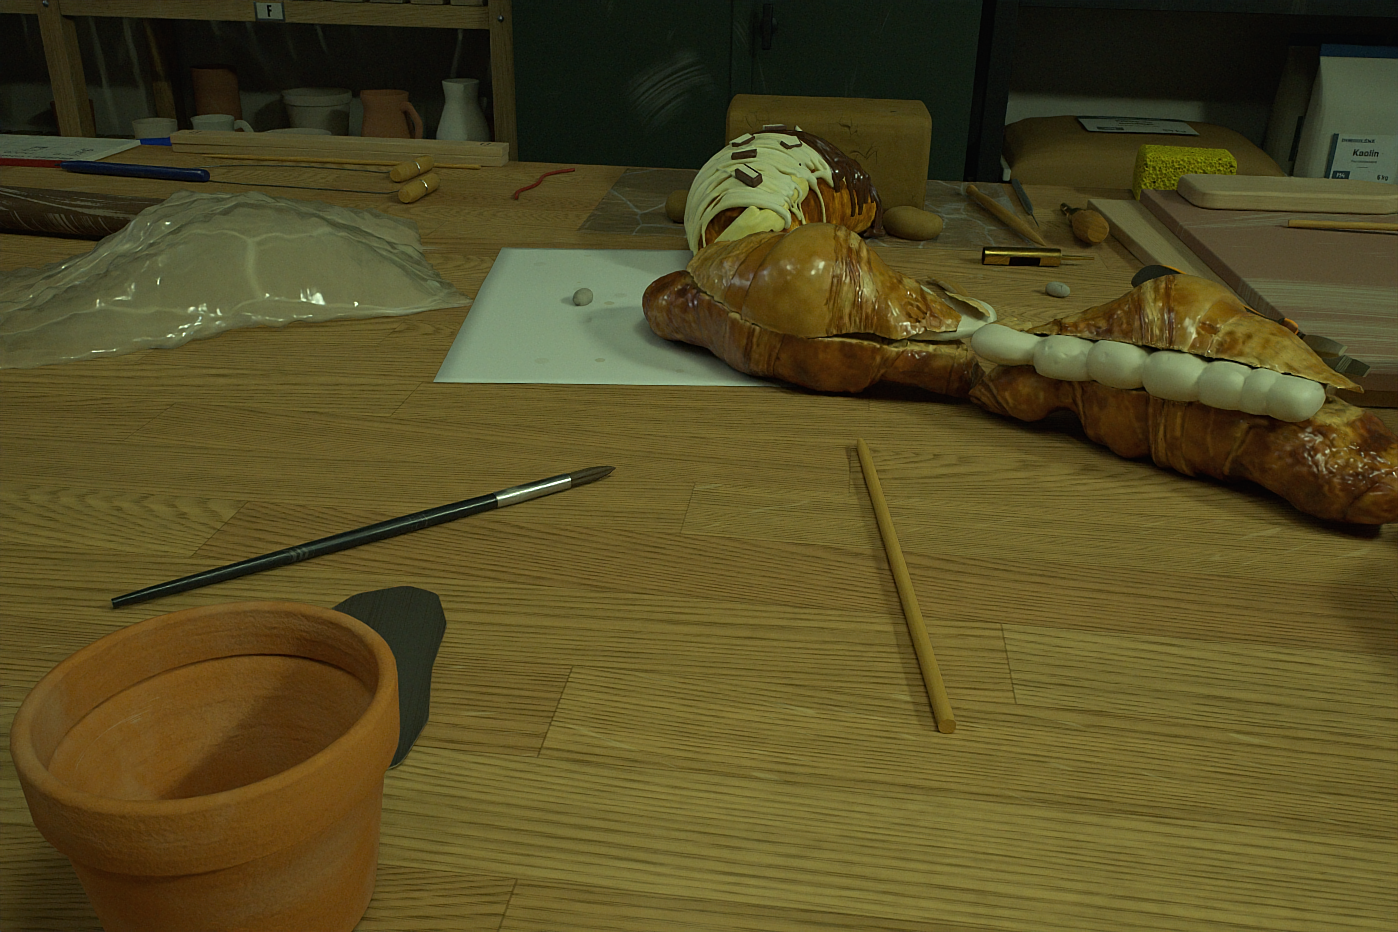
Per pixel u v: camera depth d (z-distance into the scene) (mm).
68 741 264
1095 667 377
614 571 425
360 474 491
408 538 443
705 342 604
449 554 433
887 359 555
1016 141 2287
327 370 597
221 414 545
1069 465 513
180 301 631
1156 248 805
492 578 419
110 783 273
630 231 859
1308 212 865
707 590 414
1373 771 334
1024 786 325
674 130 2140
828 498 480
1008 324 533
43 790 229
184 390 570
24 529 444
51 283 719
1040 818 314
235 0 2242
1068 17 2445
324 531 447
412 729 340
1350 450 454
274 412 548
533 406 561
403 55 2638
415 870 293
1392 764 337
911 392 586
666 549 440
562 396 573
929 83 2055
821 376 567
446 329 657
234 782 298
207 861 231
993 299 728
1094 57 2470
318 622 287
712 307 589
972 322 565
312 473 491
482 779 323
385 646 274
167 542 437
